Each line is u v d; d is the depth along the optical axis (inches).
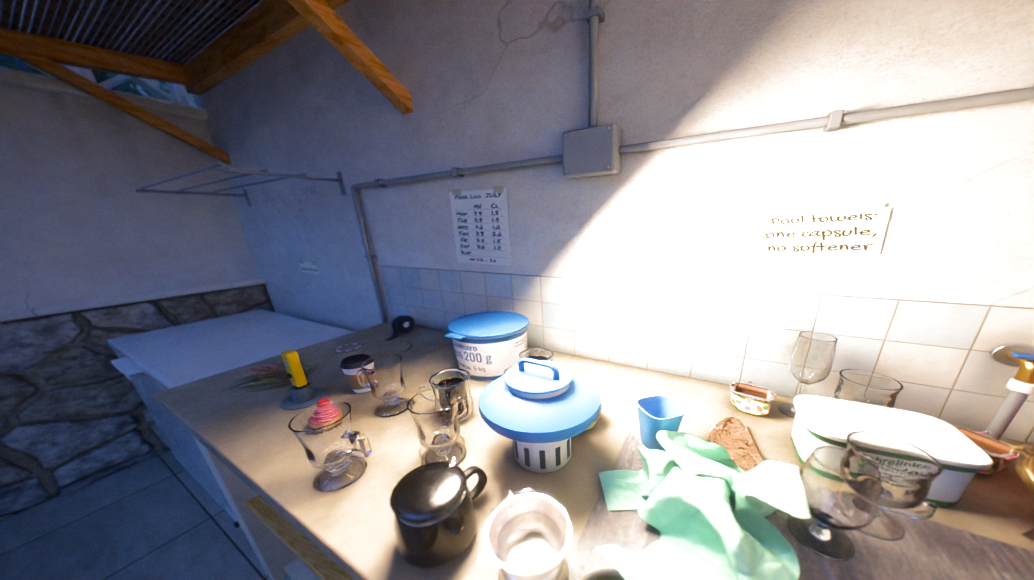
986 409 20.97
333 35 29.08
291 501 17.76
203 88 56.58
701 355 28.99
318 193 50.96
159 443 61.70
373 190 44.25
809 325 24.25
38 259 48.74
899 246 20.76
